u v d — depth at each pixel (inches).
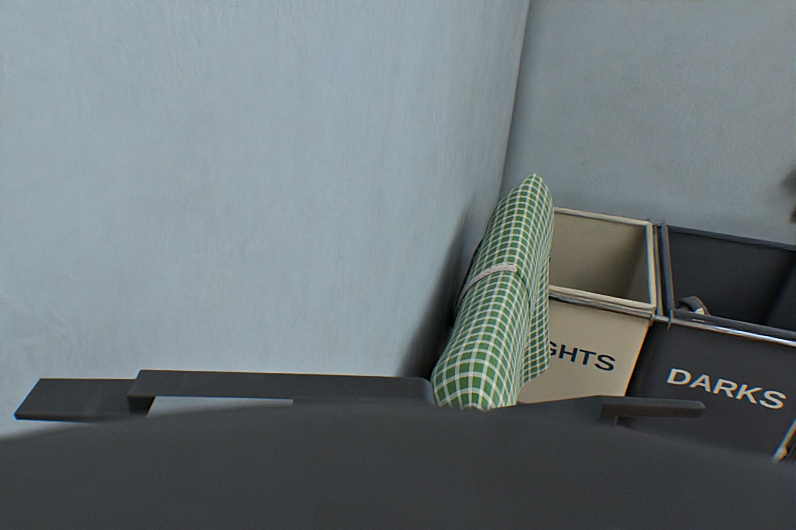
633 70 52.30
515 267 30.85
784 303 55.21
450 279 38.14
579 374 52.28
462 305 31.20
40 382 4.61
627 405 4.73
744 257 55.98
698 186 55.89
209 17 8.56
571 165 58.08
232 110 9.56
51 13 6.08
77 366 7.36
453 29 24.34
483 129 39.29
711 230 57.69
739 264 56.51
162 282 8.65
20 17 5.77
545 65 54.02
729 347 46.92
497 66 39.74
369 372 21.79
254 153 10.49
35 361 6.72
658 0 49.15
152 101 7.73
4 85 5.74
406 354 28.25
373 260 19.36
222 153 9.51
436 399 25.35
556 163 58.38
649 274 50.20
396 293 23.62
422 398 4.37
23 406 4.38
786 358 46.04
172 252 8.74
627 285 60.66
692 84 51.63
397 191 20.65
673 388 50.52
